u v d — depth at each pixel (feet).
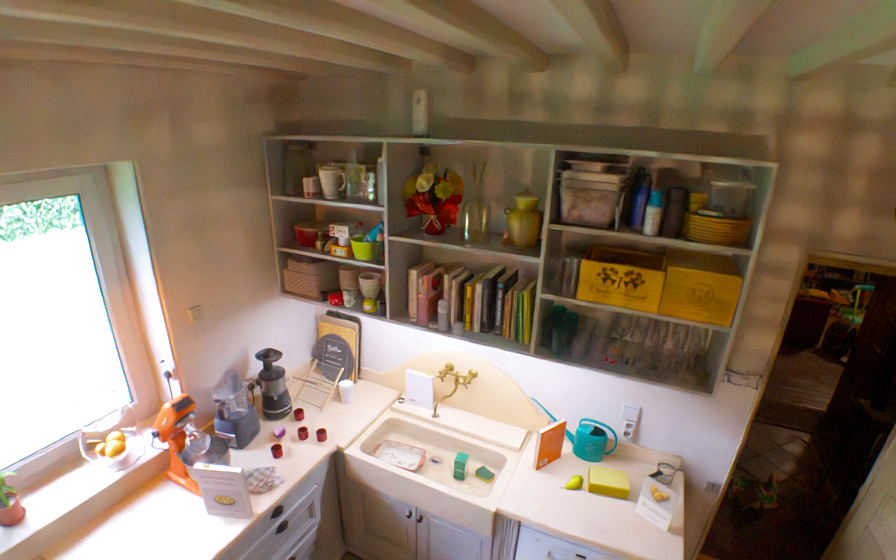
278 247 8.038
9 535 4.856
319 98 7.987
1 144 4.225
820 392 14.407
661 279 5.280
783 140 5.118
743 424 6.419
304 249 7.921
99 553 5.214
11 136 4.298
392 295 7.310
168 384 7.221
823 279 23.316
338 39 5.335
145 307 6.757
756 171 5.085
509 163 6.820
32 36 3.367
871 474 6.828
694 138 5.582
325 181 7.228
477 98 6.712
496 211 7.168
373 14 4.117
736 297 4.947
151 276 6.301
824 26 3.333
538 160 6.607
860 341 12.417
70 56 4.500
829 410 13.368
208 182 6.792
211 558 5.364
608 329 6.947
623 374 5.856
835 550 7.160
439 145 7.241
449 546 7.369
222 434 7.256
